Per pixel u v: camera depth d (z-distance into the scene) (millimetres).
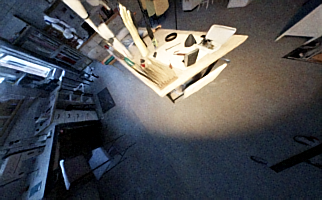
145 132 1304
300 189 606
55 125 1168
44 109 1561
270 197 642
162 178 970
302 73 856
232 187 736
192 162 919
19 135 1150
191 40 491
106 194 1154
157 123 1284
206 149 916
